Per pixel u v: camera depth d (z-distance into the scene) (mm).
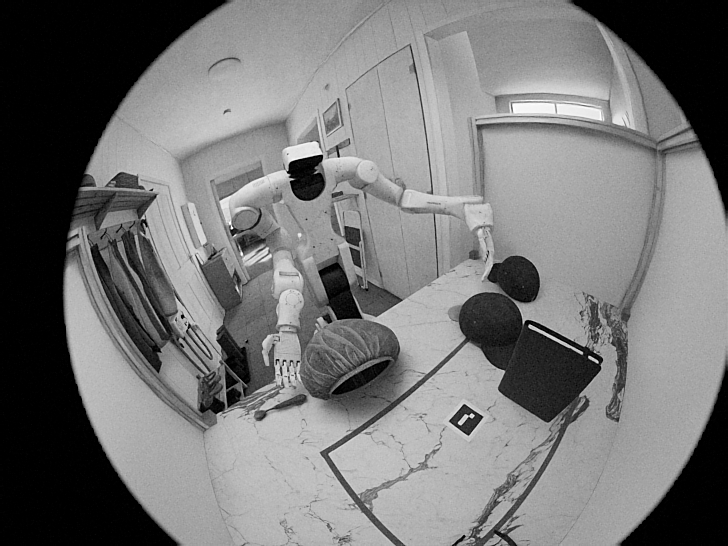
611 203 393
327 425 392
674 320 132
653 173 186
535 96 1723
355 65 875
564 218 580
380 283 2226
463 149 1066
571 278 653
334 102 1257
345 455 329
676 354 97
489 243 561
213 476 210
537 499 174
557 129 415
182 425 244
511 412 356
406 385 470
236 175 4707
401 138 1050
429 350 553
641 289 361
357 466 308
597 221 470
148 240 673
